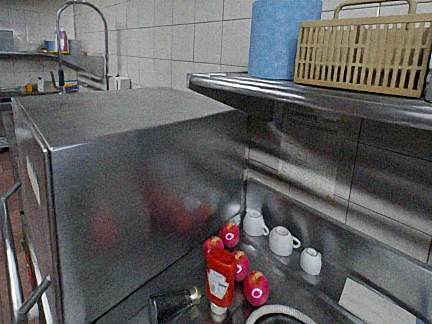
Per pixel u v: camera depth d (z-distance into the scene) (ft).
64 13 13.871
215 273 2.028
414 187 2.081
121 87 5.755
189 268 2.510
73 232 1.739
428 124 0.912
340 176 2.519
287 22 1.849
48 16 13.346
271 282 2.396
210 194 2.829
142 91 3.860
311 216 2.683
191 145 2.477
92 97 3.208
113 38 6.456
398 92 1.306
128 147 1.956
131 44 5.723
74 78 14.762
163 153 2.227
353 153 2.410
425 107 1.079
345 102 1.121
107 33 6.045
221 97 2.250
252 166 3.367
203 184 2.710
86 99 3.066
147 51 5.203
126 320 1.998
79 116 2.298
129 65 5.897
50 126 1.973
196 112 2.666
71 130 1.902
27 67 13.011
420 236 2.080
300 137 2.802
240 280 2.346
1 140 10.799
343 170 2.493
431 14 1.186
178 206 2.475
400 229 2.180
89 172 1.757
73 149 1.653
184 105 2.988
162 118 2.365
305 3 1.820
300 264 2.540
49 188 1.582
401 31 1.276
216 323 2.008
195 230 2.731
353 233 2.381
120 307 2.097
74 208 1.718
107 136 1.825
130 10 5.606
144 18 5.171
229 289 2.002
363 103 1.074
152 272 2.354
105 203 1.885
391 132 2.166
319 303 2.211
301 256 2.528
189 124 2.411
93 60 6.889
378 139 2.244
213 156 2.762
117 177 1.926
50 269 1.751
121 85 5.747
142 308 2.096
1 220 2.566
